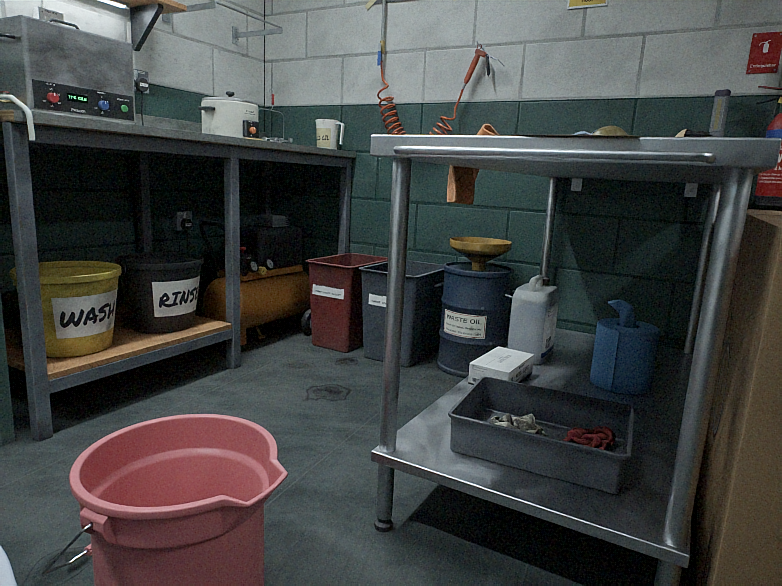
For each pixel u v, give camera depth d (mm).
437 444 1227
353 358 2371
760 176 1817
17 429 1595
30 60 1468
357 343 2498
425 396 1995
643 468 1167
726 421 1031
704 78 1925
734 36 1864
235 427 1058
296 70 2771
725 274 817
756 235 1038
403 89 2498
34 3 1879
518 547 1189
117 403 1803
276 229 2460
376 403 1910
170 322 1958
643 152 758
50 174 2007
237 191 2048
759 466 795
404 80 2489
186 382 2010
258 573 945
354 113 2644
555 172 1515
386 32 2495
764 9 1813
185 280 1950
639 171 1113
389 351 1133
